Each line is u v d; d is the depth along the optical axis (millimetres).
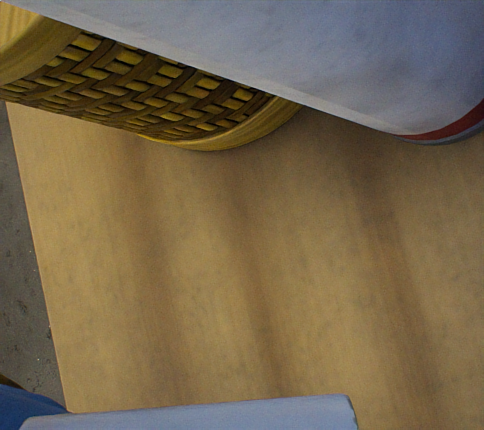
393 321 329
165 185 373
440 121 305
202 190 366
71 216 391
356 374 333
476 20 285
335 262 340
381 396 328
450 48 278
